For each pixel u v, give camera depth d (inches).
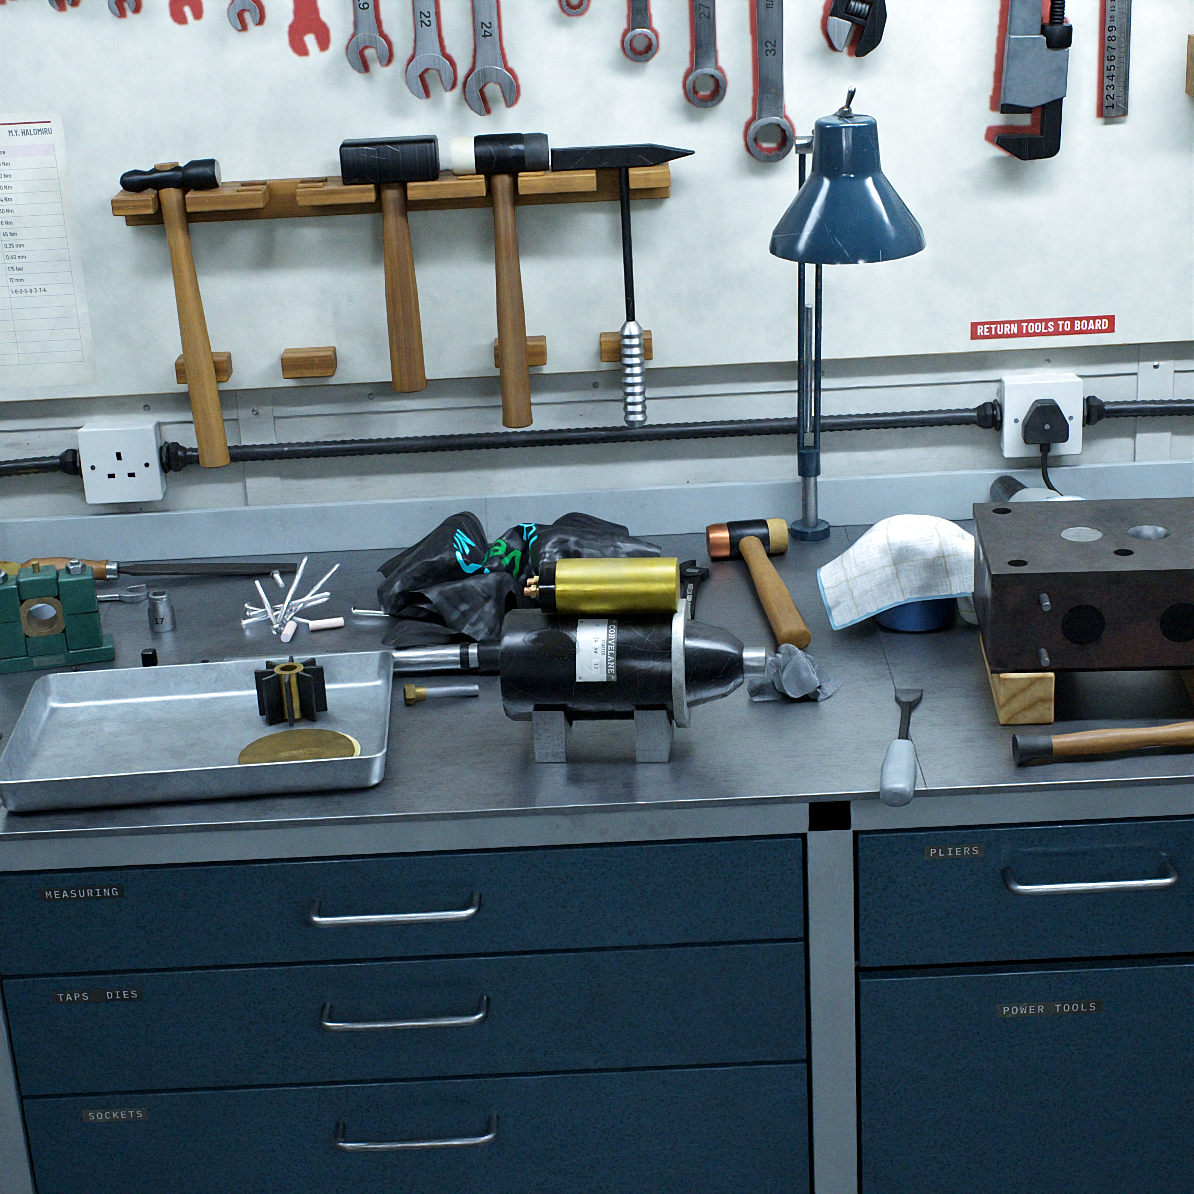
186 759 79.79
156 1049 79.54
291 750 79.49
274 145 93.64
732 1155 81.24
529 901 77.46
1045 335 96.69
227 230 94.92
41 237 94.97
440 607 89.10
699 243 95.20
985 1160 81.37
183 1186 81.63
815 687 81.61
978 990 78.81
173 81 92.68
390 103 93.04
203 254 95.29
